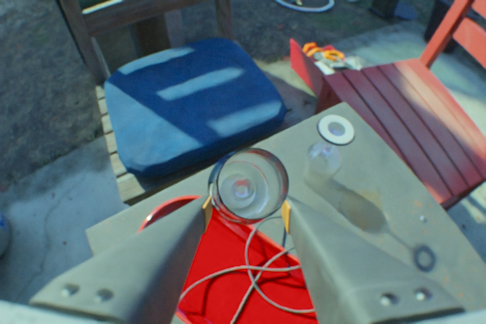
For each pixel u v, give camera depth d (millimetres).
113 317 51
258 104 618
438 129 640
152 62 712
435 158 593
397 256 348
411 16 1785
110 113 629
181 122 598
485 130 1193
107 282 62
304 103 1281
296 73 1393
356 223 377
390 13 1719
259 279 339
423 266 337
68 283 60
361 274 66
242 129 587
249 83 654
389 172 418
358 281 63
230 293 330
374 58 1473
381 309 50
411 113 669
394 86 729
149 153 559
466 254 339
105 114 694
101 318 51
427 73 760
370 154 437
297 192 406
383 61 1461
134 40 1097
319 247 88
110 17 652
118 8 645
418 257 345
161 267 76
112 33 1215
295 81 1361
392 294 54
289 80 1365
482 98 1323
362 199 396
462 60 1515
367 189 404
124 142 574
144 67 702
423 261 341
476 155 595
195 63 699
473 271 324
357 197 397
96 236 376
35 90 1432
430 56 755
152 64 706
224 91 642
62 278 62
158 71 691
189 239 109
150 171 551
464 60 1517
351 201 395
